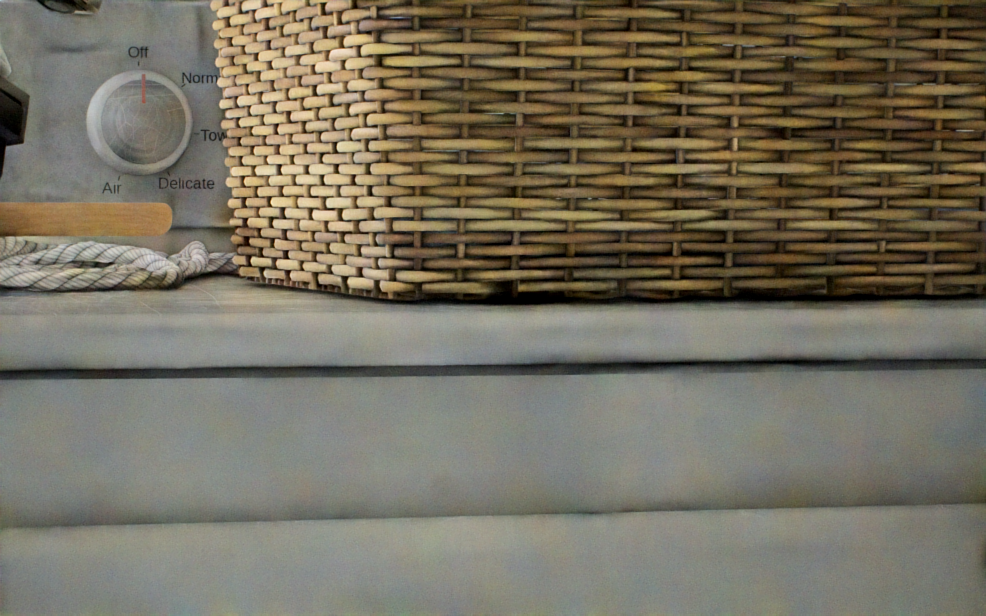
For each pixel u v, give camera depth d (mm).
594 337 1050
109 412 1022
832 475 1089
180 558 997
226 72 1297
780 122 1128
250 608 1002
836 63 1133
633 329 1053
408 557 1016
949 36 1152
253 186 1282
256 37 1256
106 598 990
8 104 1093
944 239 1163
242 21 1268
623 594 1035
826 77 1136
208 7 1620
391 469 1048
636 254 1161
